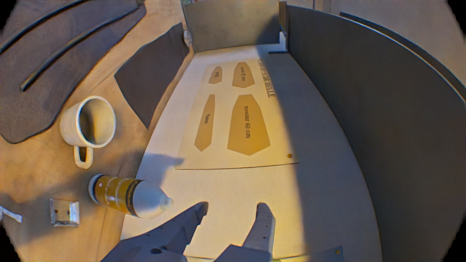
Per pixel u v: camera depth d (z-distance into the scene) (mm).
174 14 583
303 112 424
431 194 61
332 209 230
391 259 86
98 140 188
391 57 140
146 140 413
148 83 431
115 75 285
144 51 397
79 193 163
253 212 261
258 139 374
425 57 157
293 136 371
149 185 197
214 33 840
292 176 299
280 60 694
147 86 426
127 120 335
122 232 238
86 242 134
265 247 53
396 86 145
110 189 182
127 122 335
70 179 151
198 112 481
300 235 212
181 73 699
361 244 158
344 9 1042
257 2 679
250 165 328
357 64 245
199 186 315
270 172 315
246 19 767
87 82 204
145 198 177
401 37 236
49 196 96
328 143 337
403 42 236
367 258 131
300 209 248
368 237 161
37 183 79
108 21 206
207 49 924
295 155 326
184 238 70
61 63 127
